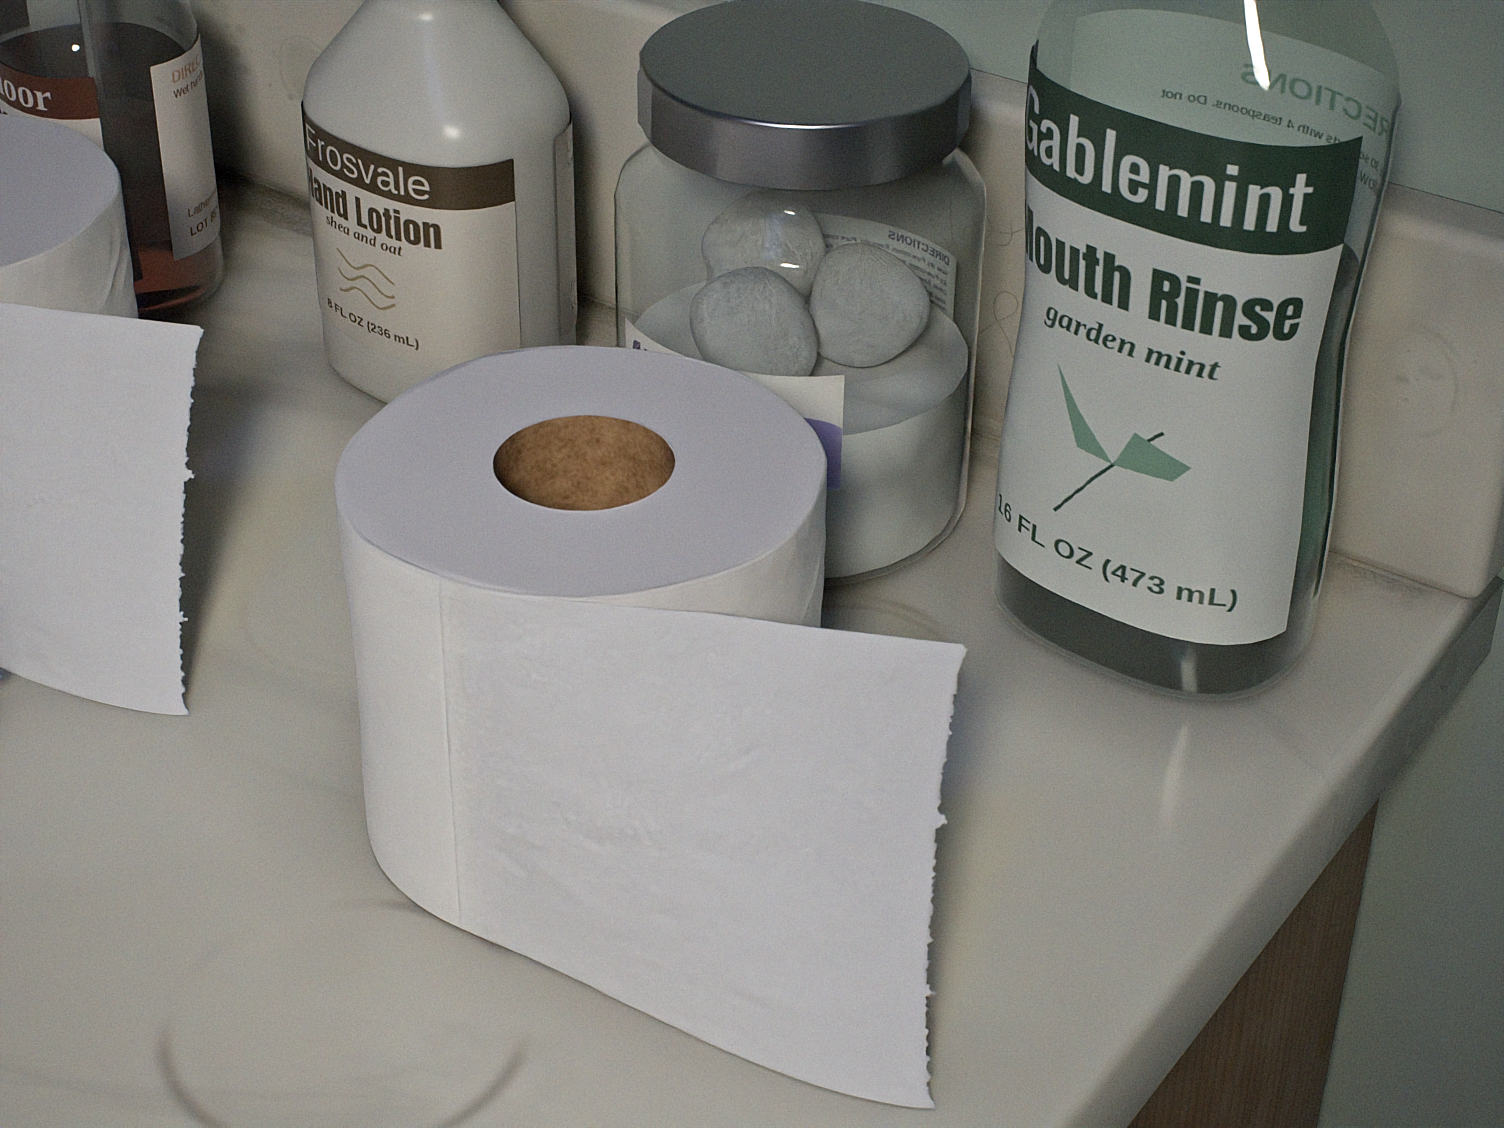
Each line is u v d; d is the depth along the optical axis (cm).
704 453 49.5
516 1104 46.7
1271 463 53.5
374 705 49.4
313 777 54.4
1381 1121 72.5
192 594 59.9
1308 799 54.5
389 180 62.8
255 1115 46.4
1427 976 69.2
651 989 48.3
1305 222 50.3
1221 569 54.8
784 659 45.8
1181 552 54.8
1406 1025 70.4
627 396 51.2
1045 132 52.5
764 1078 47.4
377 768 50.3
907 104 55.2
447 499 48.0
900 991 46.7
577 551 46.6
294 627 58.9
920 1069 46.7
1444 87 57.3
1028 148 53.5
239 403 67.2
